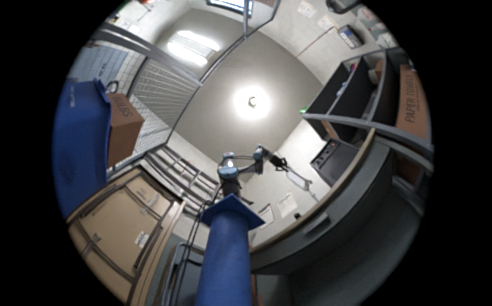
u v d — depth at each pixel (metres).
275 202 1.365
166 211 0.697
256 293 0.392
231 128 2.159
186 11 1.096
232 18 1.340
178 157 1.411
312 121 1.231
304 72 1.778
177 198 0.925
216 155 2.324
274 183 1.660
